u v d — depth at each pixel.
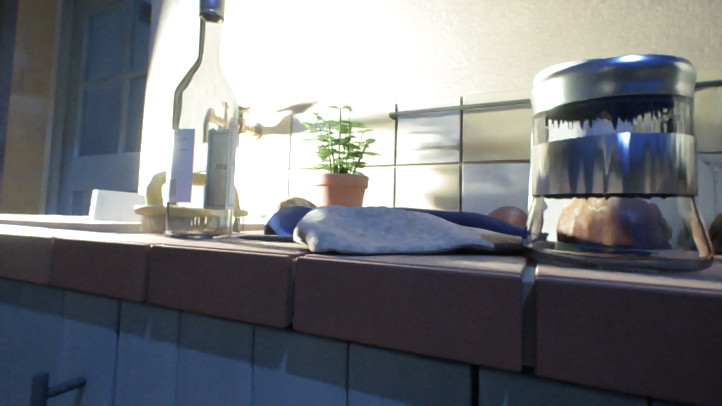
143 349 0.351
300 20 1.066
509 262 0.266
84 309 0.394
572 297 0.192
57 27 1.934
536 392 0.210
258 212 1.069
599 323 0.186
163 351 0.339
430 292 0.223
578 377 0.189
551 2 0.787
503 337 0.205
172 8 1.307
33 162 1.845
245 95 1.135
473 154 0.823
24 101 1.812
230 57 1.173
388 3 0.950
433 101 0.871
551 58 0.780
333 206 0.364
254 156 1.089
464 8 0.866
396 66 0.929
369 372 0.253
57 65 1.935
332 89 1.004
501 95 0.807
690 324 0.171
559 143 0.258
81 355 0.390
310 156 1.006
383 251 0.289
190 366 0.324
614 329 0.184
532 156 0.290
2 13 1.857
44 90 1.885
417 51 0.908
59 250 0.393
